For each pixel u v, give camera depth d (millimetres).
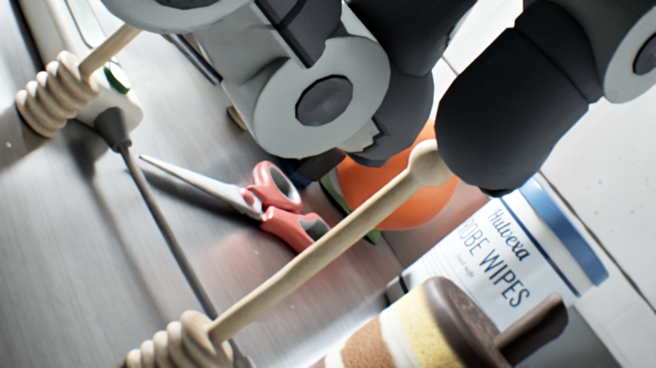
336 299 450
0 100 260
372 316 489
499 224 539
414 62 144
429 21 140
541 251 517
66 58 271
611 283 637
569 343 604
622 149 694
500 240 530
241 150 515
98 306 222
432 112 803
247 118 129
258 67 125
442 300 275
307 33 121
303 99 129
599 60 118
